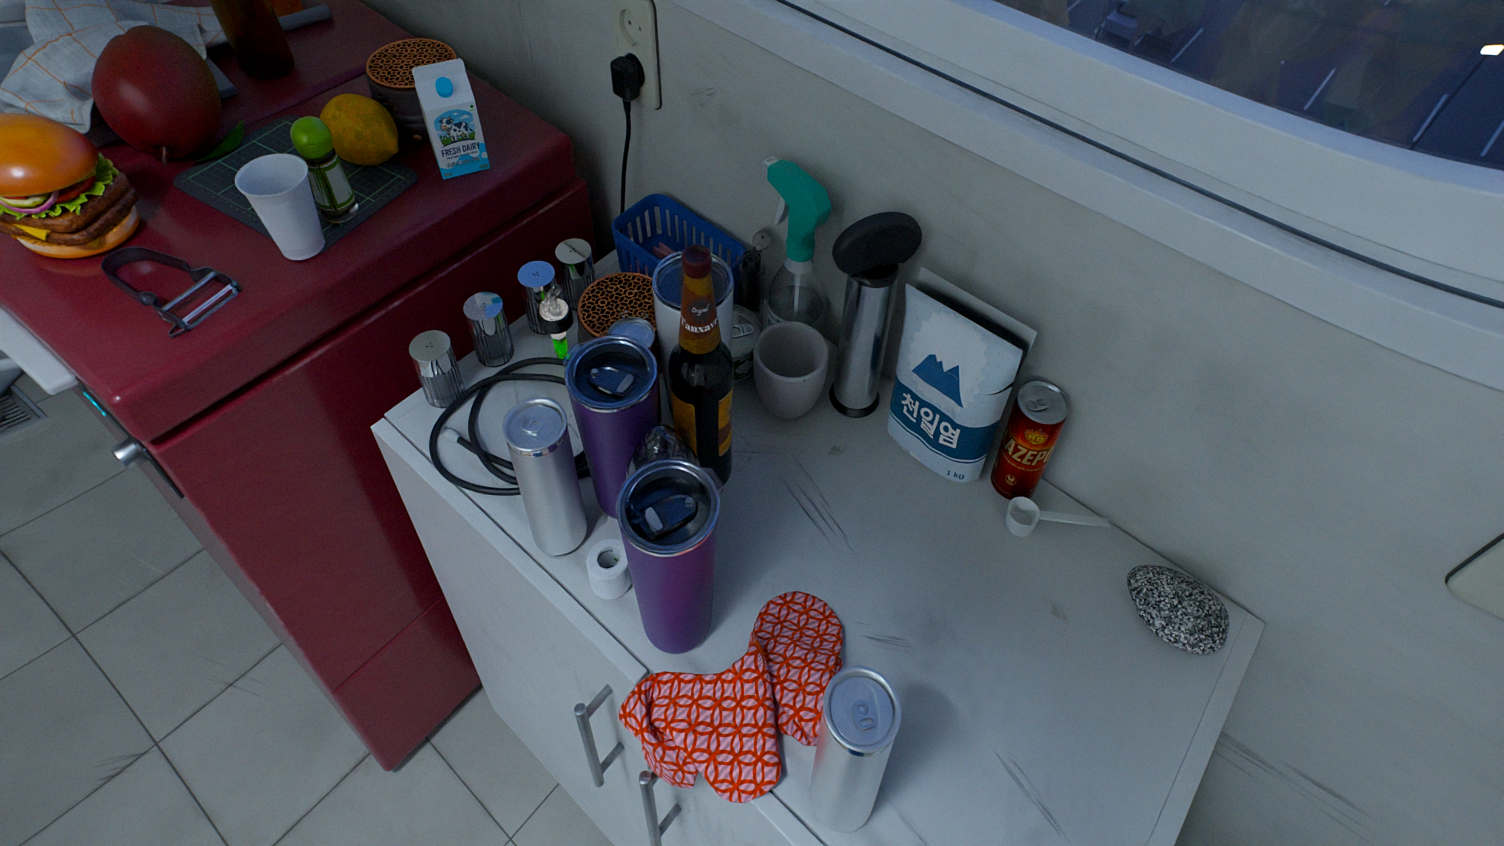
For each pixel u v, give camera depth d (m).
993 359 0.818
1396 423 0.674
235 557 1.003
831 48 0.840
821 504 0.919
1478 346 0.614
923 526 0.906
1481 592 0.697
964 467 0.917
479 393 0.992
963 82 0.795
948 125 0.795
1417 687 0.787
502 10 1.195
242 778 1.478
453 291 1.078
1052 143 0.742
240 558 1.009
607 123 1.165
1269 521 0.791
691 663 0.802
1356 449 0.704
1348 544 0.753
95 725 1.535
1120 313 0.781
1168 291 0.739
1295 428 0.728
